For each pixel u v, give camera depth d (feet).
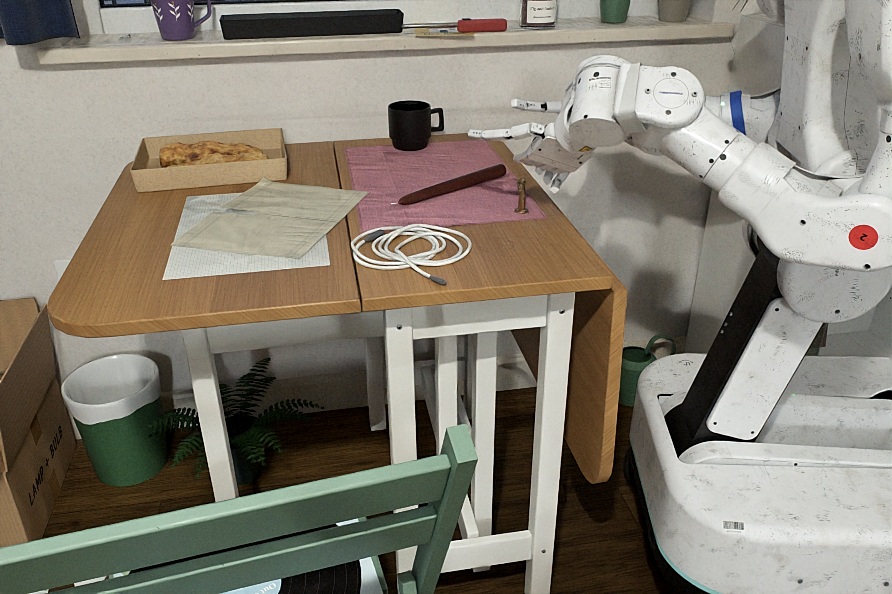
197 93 5.269
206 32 5.409
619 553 5.219
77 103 5.157
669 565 4.191
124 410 5.463
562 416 4.132
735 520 3.803
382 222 4.138
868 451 4.233
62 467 5.882
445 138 5.512
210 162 4.691
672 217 6.441
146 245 3.907
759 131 4.322
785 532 3.746
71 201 5.455
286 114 5.447
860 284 3.587
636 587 4.966
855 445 4.718
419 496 2.228
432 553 2.602
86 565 1.961
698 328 6.772
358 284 3.563
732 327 4.173
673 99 3.096
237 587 2.394
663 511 4.174
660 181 6.259
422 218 4.185
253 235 3.980
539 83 5.683
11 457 4.932
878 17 2.553
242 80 5.283
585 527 5.431
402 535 2.447
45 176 5.341
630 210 6.334
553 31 5.412
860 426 4.648
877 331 7.257
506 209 4.294
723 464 4.189
